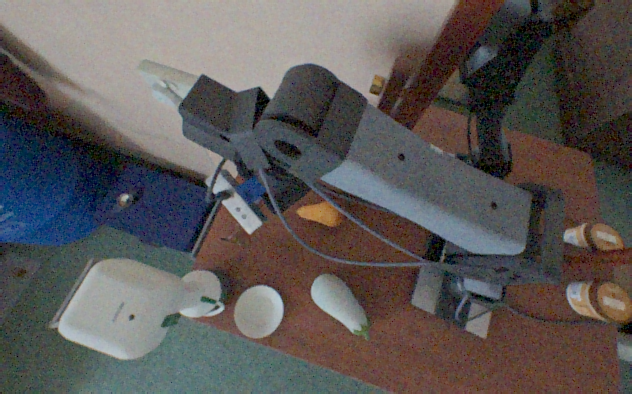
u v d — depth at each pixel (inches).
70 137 61.26
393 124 6.97
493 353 21.25
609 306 20.63
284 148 7.92
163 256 53.89
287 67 15.76
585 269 23.98
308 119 6.04
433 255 11.30
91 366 47.06
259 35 14.11
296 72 6.49
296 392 47.63
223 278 21.88
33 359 46.89
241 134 8.00
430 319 21.80
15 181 36.84
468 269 9.31
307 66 6.44
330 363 20.33
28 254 52.49
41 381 45.92
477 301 17.48
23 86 26.89
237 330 20.69
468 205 7.23
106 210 48.17
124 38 18.41
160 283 11.51
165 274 12.35
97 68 24.24
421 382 20.28
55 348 47.62
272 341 20.59
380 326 21.40
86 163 49.80
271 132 6.26
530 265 7.06
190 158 45.27
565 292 23.19
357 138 6.41
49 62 26.52
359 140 6.43
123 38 18.45
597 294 20.88
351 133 6.35
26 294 50.17
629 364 52.49
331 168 6.62
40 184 40.16
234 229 23.26
